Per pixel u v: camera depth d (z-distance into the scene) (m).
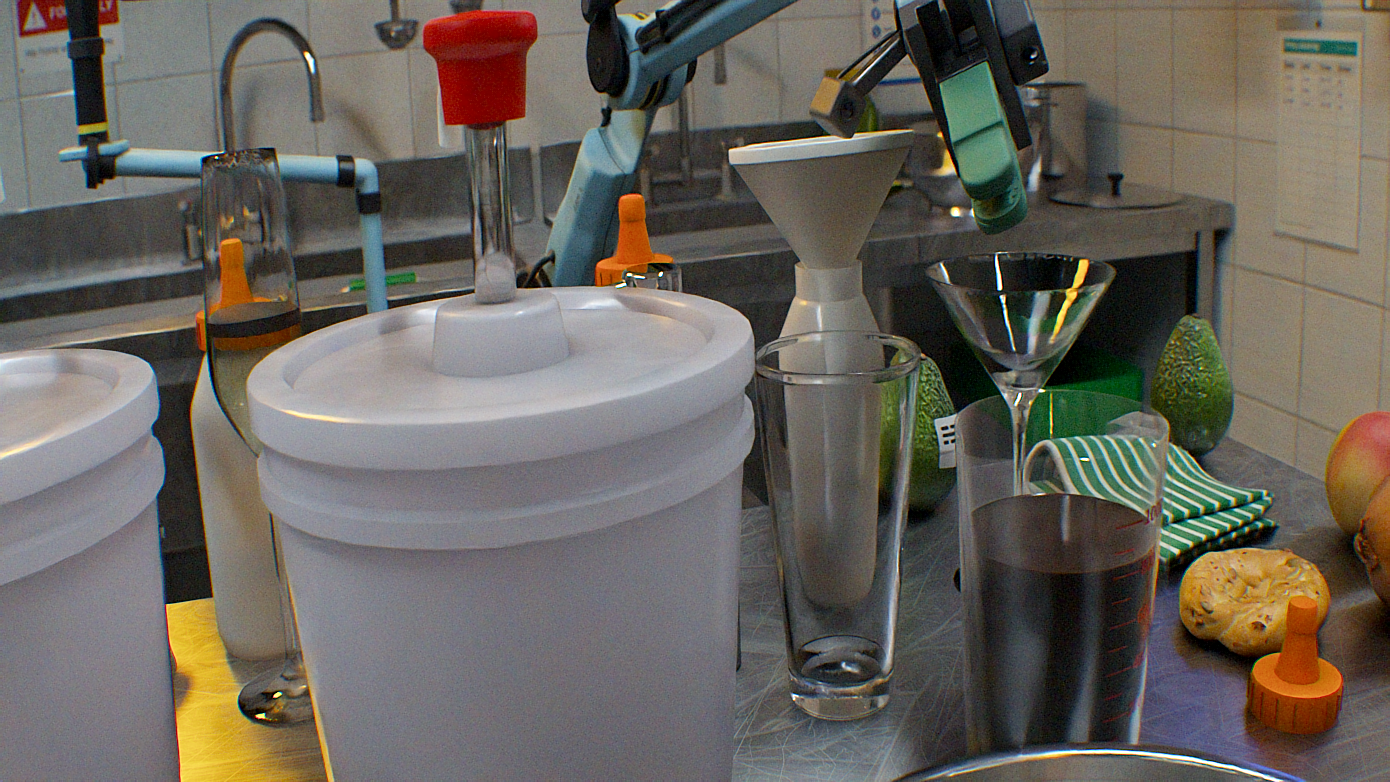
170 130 2.351
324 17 2.400
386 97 2.463
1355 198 1.934
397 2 2.201
